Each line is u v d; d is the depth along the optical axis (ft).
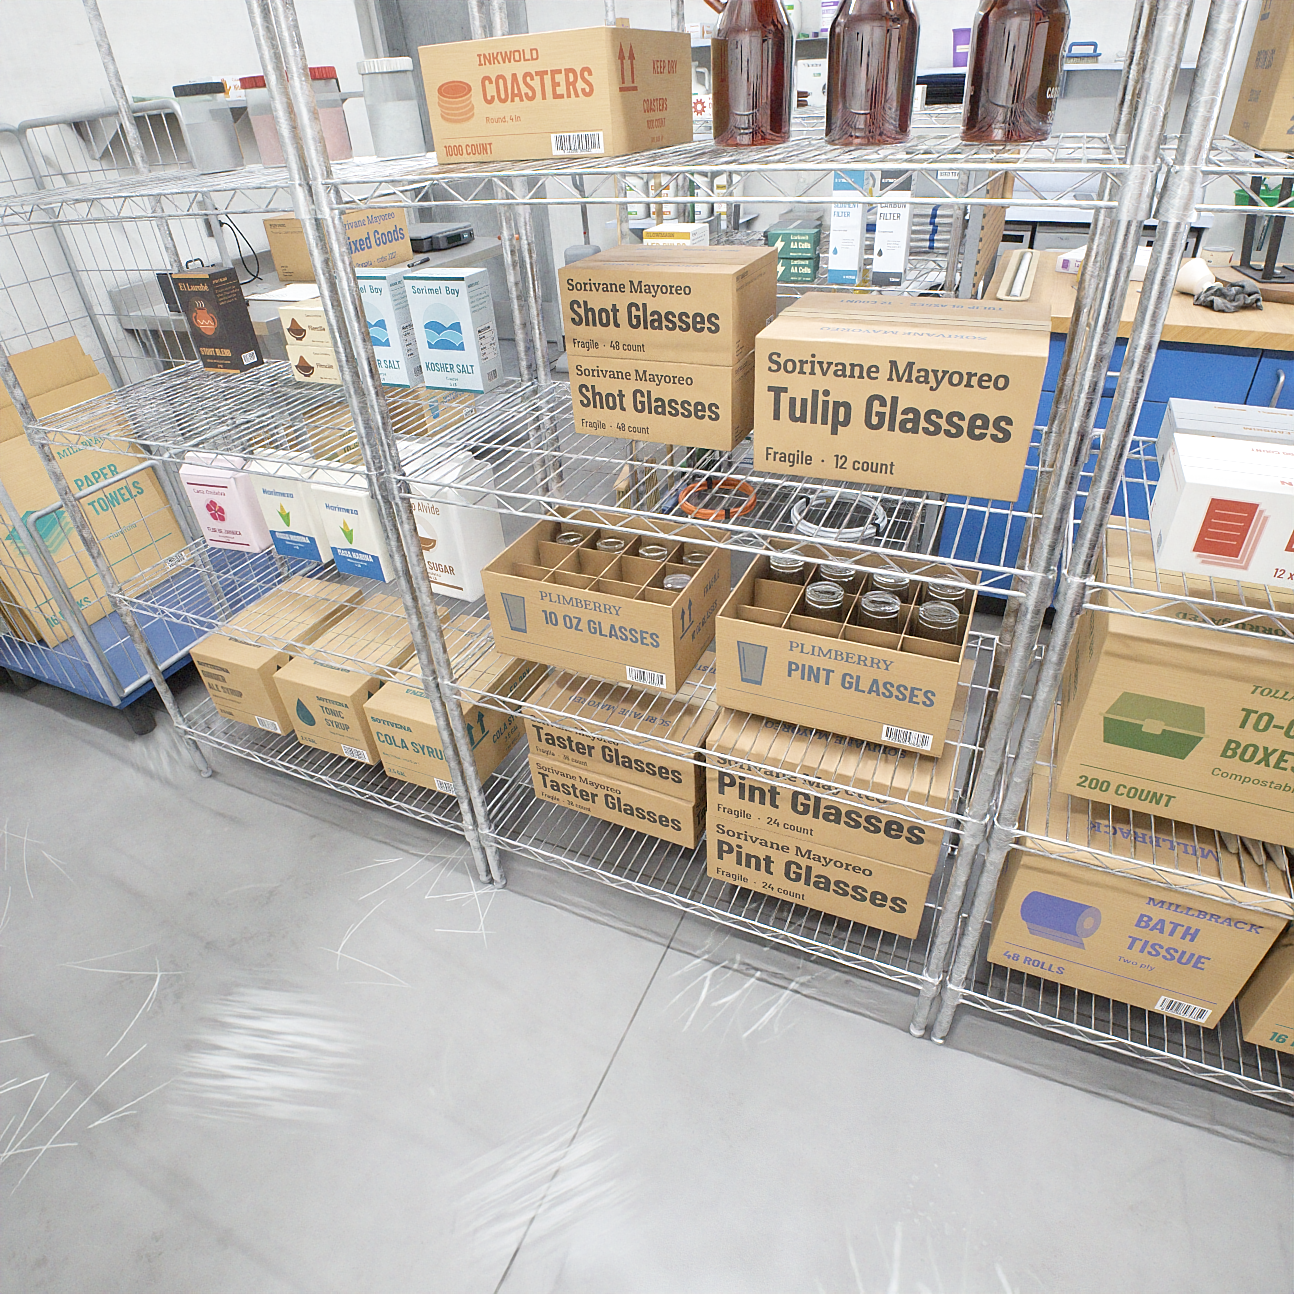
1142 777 3.355
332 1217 3.936
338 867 5.813
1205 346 5.802
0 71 6.778
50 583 6.009
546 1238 3.826
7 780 6.761
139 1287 3.693
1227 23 1.793
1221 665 2.951
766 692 4.028
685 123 3.572
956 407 3.081
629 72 3.041
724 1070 4.465
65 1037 4.789
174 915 5.522
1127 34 10.443
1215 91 1.873
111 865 5.922
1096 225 3.259
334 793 6.441
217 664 5.944
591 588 4.398
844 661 3.726
